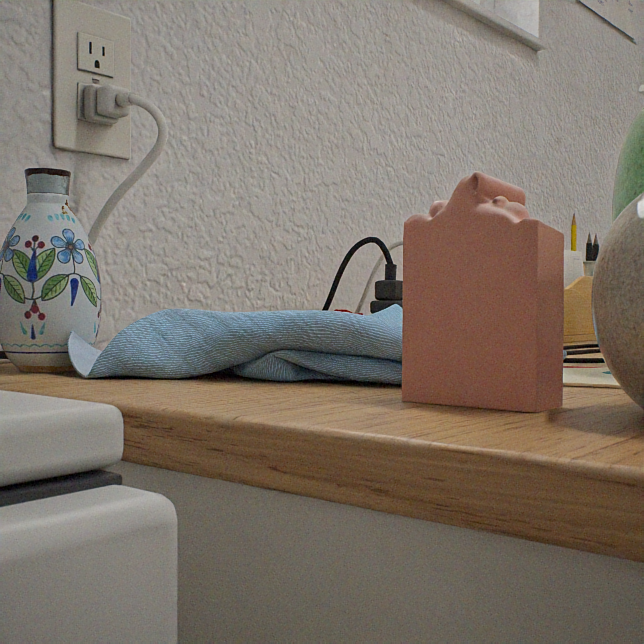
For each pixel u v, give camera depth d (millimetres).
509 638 259
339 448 288
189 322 481
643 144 491
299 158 869
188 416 337
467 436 277
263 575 325
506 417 324
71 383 452
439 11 1072
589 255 1198
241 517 333
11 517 191
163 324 483
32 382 457
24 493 205
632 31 1590
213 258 778
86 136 663
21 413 211
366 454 280
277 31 839
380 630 290
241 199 805
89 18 663
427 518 267
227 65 787
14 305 508
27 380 468
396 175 1005
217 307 783
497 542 261
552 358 348
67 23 648
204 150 767
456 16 1104
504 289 343
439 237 360
